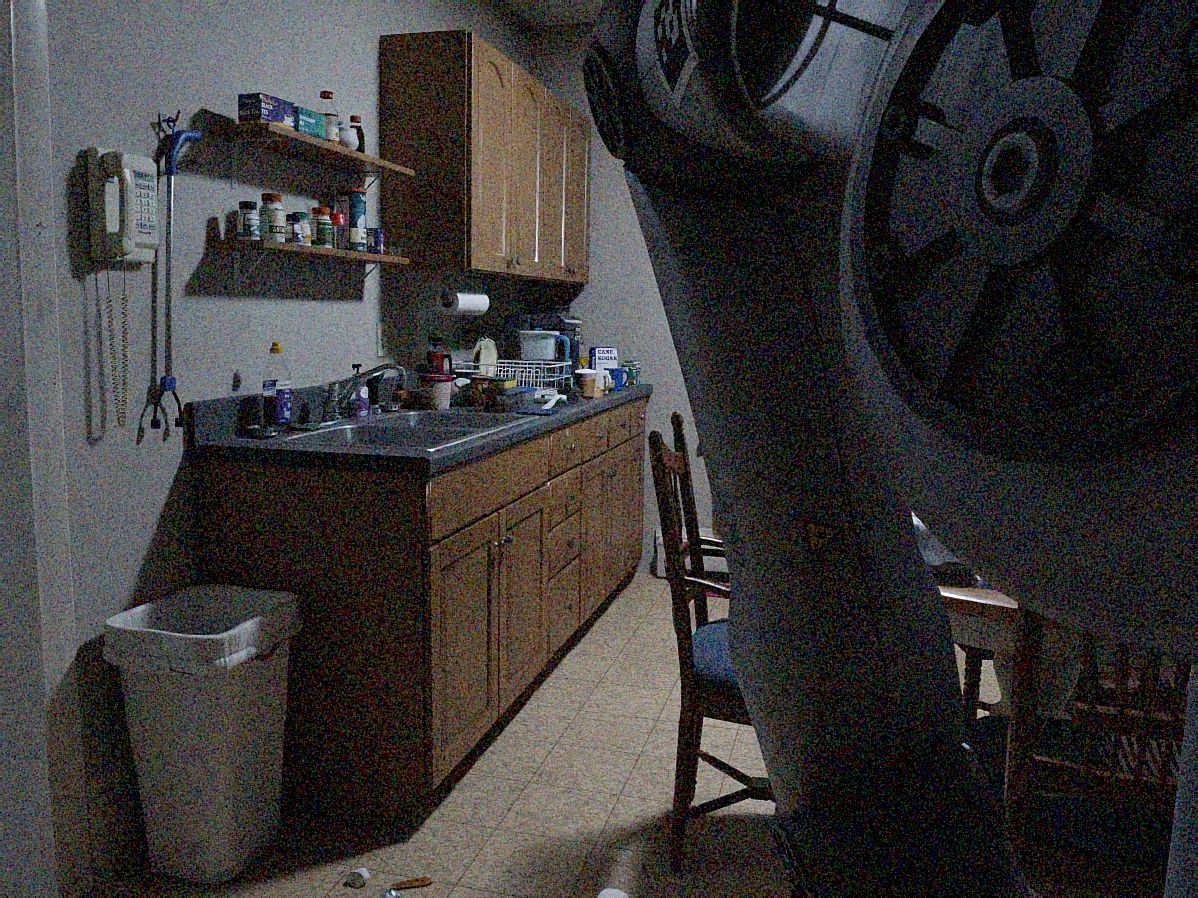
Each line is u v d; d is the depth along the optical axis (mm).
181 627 2233
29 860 1970
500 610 2696
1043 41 74
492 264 3337
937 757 460
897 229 89
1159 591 69
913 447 96
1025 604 85
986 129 76
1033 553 81
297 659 2338
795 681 418
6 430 1850
